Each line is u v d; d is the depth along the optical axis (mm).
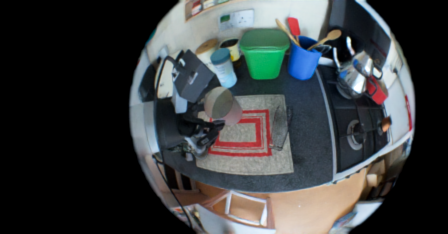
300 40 401
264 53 329
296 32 356
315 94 447
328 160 338
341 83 415
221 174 304
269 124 383
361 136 365
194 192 784
